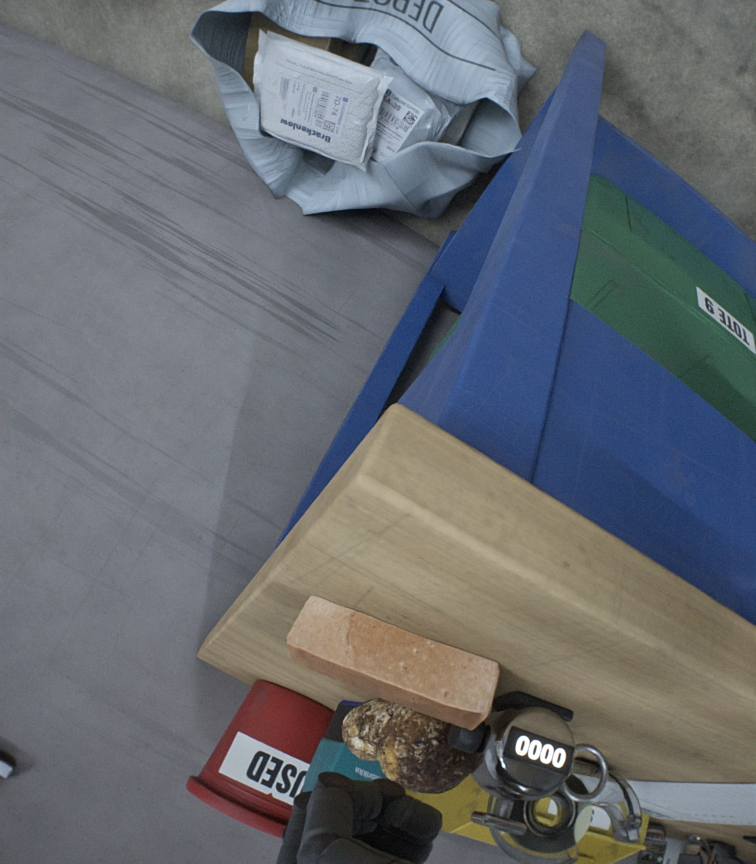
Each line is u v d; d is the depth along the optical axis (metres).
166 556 0.626
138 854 0.450
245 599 0.283
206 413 0.737
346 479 0.152
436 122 0.777
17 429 0.619
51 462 0.619
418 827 0.153
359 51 0.794
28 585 0.543
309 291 0.917
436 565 0.156
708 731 0.191
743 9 0.567
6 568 0.540
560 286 0.251
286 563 0.204
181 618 0.598
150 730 0.523
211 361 0.779
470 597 0.164
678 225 0.705
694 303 0.528
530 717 0.211
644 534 0.209
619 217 0.618
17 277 0.714
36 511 0.585
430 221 1.082
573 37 0.710
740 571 0.224
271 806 0.398
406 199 0.912
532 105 0.824
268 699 0.463
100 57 1.012
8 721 0.465
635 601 0.151
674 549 0.212
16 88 0.900
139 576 0.602
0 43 0.954
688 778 0.269
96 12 0.923
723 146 0.734
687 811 0.367
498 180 0.773
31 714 0.479
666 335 0.554
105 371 0.706
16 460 0.601
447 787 0.241
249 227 0.939
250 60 0.787
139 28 0.933
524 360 0.213
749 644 0.162
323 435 0.793
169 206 0.893
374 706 0.313
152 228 0.855
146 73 1.017
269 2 0.659
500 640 0.184
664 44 0.659
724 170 0.762
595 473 0.213
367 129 0.796
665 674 0.160
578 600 0.144
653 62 0.687
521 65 0.762
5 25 0.993
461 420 0.185
